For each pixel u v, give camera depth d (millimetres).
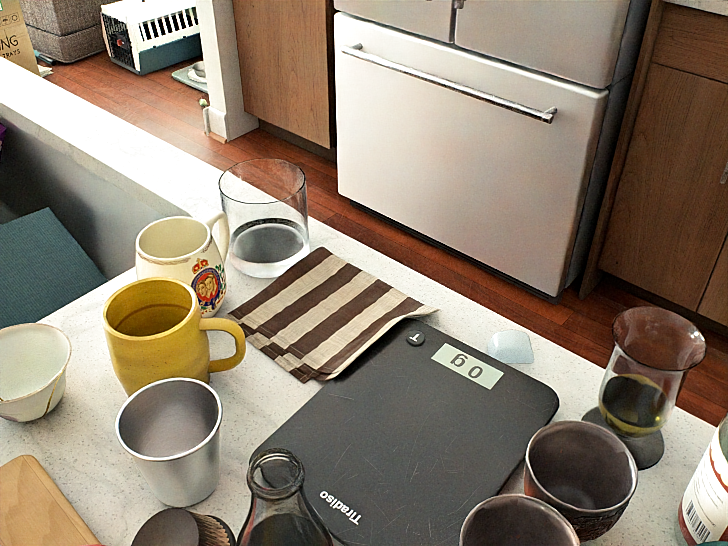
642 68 1635
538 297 2101
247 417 591
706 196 1721
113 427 581
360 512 501
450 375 605
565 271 1940
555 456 518
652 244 1887
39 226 925
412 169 2102
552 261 1916
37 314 855
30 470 522
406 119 2020
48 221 939
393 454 541
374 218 2421
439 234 2160
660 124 1711
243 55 2654
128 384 566
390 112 2049
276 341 655
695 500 469
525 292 2119
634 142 1780
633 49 1627
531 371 633
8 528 484
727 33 1511
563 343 1949
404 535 487
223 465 553
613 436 491
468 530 444
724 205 1701
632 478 470
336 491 515
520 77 1705
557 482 525
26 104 1056
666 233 1843
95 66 3445
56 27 3361
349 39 2016
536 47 1637
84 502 526
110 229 1015
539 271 1964
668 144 1722
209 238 645
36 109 1043
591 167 1743
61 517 491
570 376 628
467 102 1847
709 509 452
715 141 1641
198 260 632
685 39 1575
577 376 628
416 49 1874
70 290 905
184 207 838
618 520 516
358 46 1983
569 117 1669
